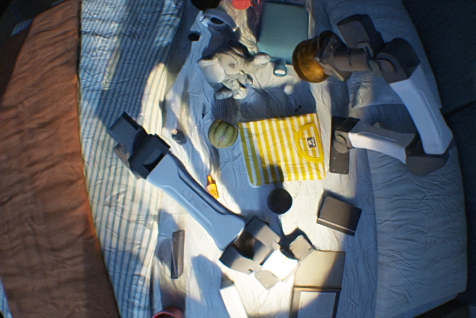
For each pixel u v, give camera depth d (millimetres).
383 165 770
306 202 833
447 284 684
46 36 850
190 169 842
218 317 759
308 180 818
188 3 969
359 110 895
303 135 828
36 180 743
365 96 820
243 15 961
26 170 749
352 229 804
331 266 792
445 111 885
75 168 756
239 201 828
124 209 745
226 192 832
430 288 676
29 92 803
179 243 724
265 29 891
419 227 693
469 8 613
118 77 830
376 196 786
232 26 852
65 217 726
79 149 768
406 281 680
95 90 821
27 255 693
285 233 814
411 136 553
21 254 691
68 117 788
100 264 703
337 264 794
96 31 870
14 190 733
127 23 874
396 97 826
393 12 848
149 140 444
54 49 841
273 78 908
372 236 815
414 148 521
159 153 442
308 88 905
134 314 653
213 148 856
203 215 406
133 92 797
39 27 854
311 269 790
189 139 859
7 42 890
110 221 737
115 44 856
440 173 733
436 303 770
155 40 829
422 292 676
